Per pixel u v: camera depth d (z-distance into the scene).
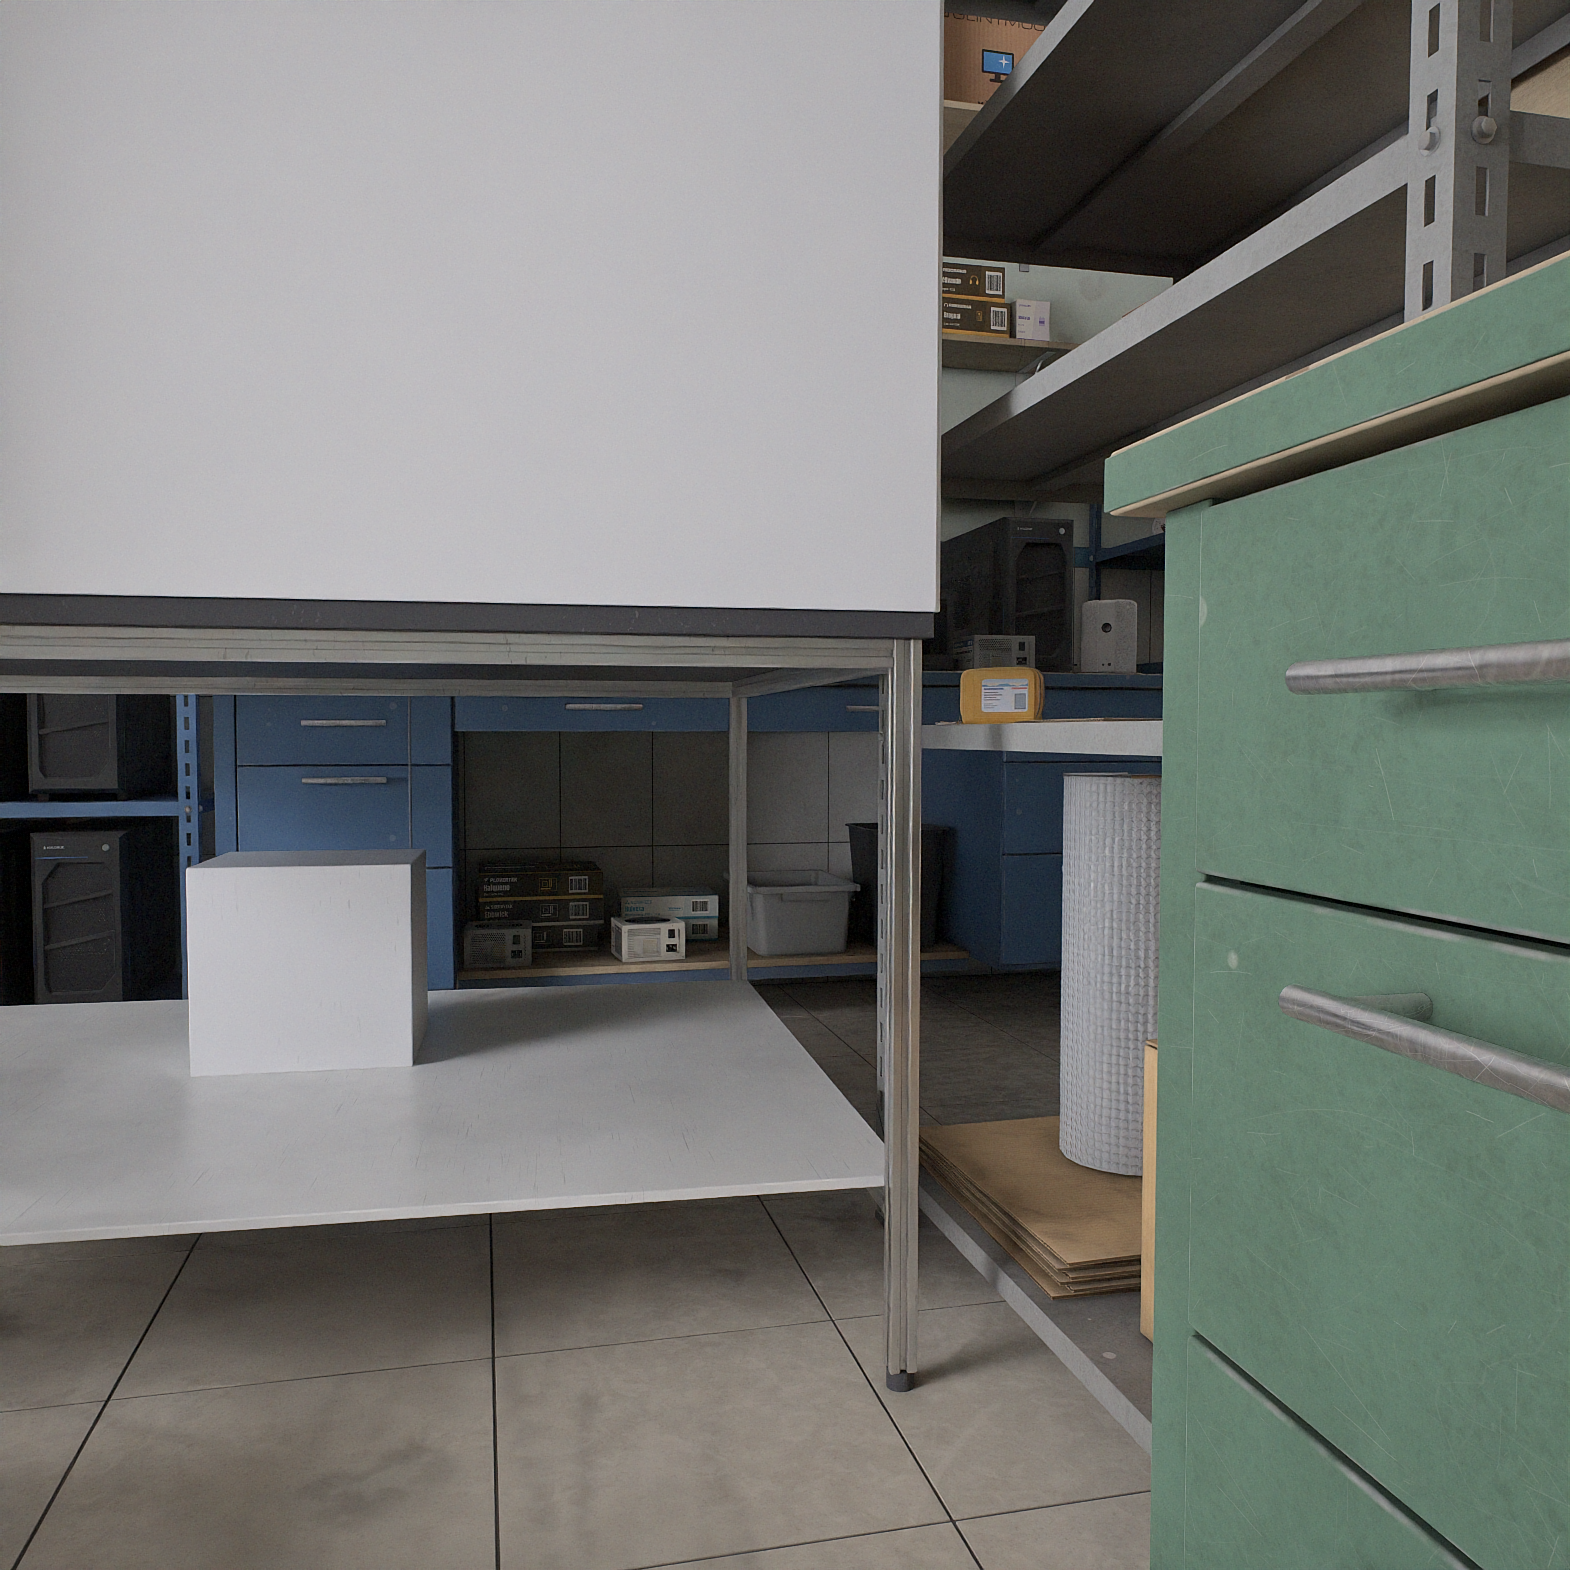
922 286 1.290
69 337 1.144
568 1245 1.746
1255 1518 0.541
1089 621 3.130
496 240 1.209
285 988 1.783
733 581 1.267
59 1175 1.372
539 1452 1.243
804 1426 1.291
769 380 1.265
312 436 1.186
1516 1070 0.348
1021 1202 1.490
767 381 1.264
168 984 3.051
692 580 1.259
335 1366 1.412
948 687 2.861
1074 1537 1.113
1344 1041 0.482
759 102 1.250
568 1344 1.463
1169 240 1.815
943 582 3.528
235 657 1.198
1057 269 3.660
